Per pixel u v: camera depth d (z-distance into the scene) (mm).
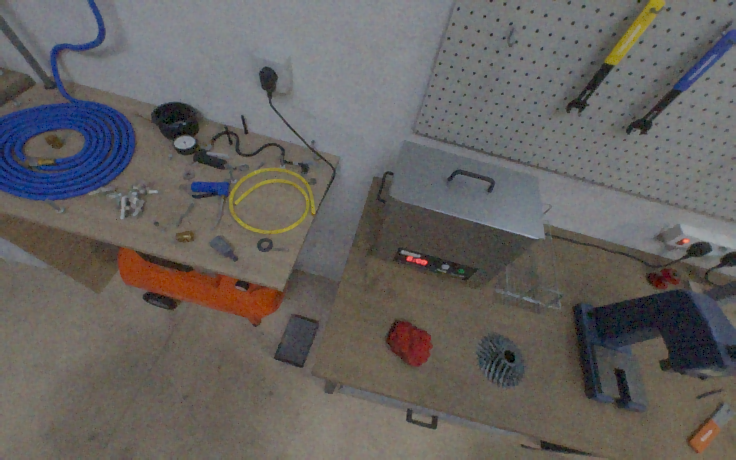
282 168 886
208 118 955
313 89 788
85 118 885
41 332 1366
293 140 949
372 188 960
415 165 652
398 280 800
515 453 1390
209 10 685
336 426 1343
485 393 682
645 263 957
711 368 524
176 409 1289
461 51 615
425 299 783
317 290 1666
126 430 1228
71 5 751
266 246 752
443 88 685
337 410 1376
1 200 712
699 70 523
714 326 536
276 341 1494
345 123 852
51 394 1254
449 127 761
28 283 1466
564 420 676
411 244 715
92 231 705
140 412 1266
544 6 528
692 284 922
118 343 1388
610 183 788
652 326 636
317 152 953
